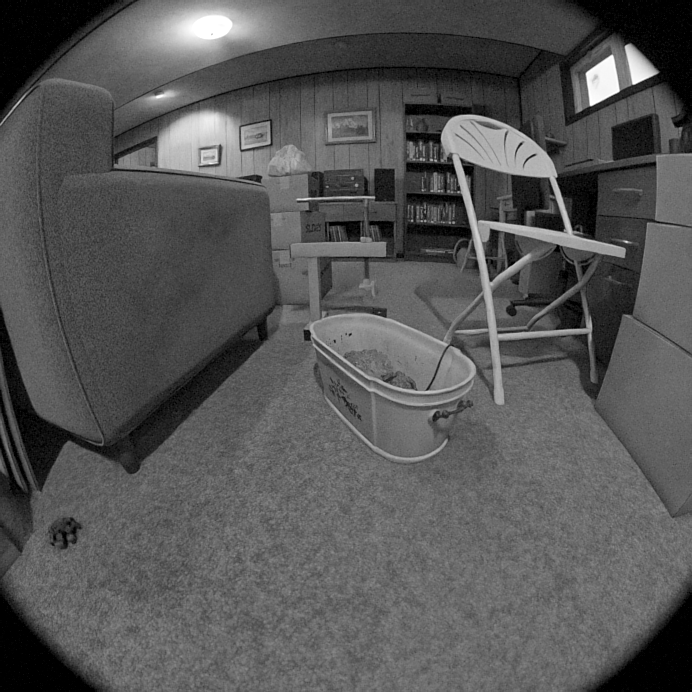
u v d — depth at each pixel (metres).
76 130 0.266
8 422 0.373
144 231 0.459
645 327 0.476
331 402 0.752
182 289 0.599
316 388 0.842
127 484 0.484
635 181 0.580
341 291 1.899
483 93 2.466
